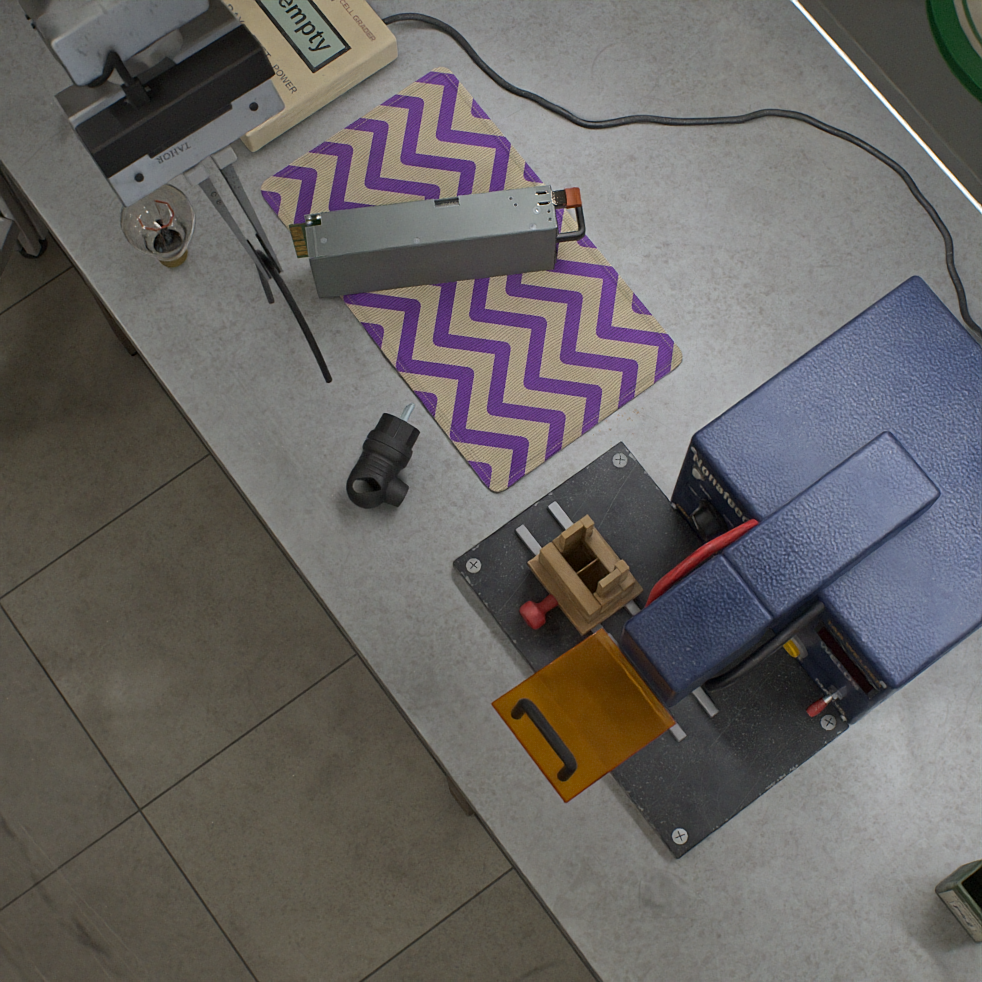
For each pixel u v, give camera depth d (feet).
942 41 3.347
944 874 4.542
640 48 5.186
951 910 4.492
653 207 5.049
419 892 7.271
